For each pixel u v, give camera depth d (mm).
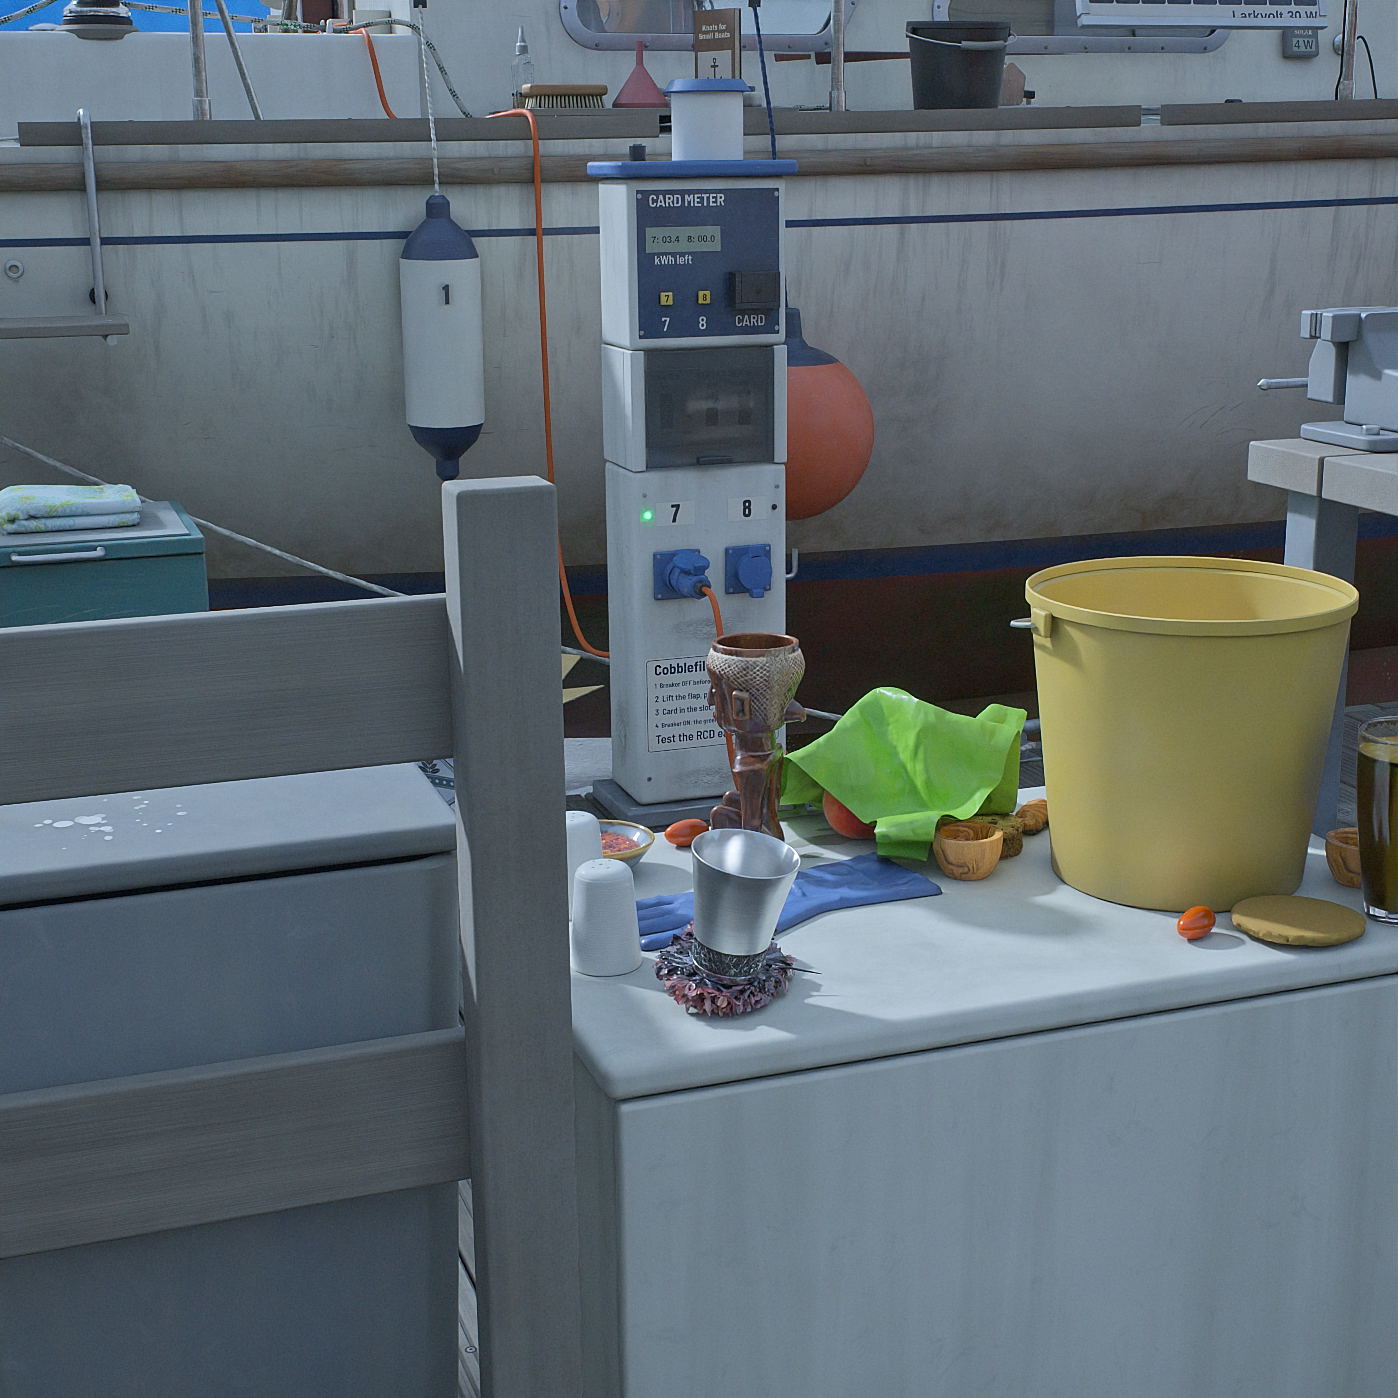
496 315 3919
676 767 3647
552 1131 1291
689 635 3596
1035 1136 1552
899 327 4149
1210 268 4309
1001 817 1865
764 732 1787
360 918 1309
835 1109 1487
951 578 4614
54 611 3033
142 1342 1337
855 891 1729
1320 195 4335
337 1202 1357
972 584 4651
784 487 3594
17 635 1154
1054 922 1678
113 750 1186
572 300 3943
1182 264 4284
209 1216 1273
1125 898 1709
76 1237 1247
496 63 4188
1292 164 4294
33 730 1168
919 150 4021
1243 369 4447
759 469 3568
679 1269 1475
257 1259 1349
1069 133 4118
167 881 1270
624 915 1574
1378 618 5345
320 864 1301
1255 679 1623
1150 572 1858
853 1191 1509
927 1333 1562
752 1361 1515
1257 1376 1684
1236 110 4230
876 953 1617
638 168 3357
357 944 1313
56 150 3666
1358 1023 1631
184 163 3702
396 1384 1409
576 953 1584
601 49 4252
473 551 1186
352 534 4146
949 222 4094
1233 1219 1636
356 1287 1379
